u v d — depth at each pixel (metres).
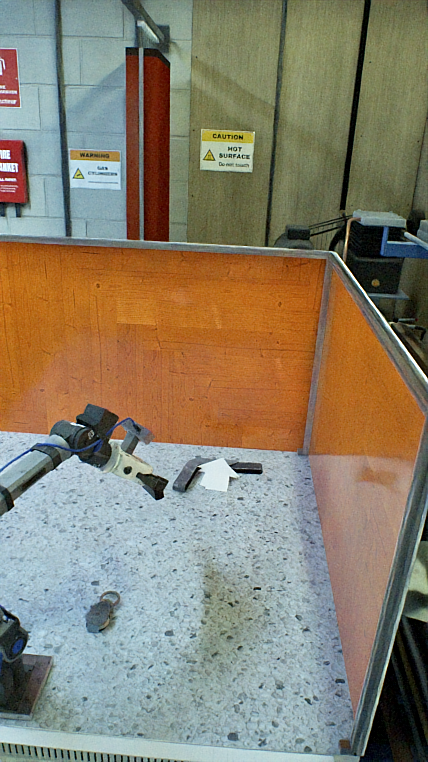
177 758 0.993
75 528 1.561
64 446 1.059
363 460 1.154
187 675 1.149
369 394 1.141
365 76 2.458
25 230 2.787
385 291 2.233
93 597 1.332
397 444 0.925
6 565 1.415
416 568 1.482
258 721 1.063
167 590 1.365
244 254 1.727
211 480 1.788
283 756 1.004
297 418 1.944
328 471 1.555
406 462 0.870
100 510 1.641
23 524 1.565
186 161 2.631
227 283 1.766
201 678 1.144
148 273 1.768
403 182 2.634
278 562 1.474
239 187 2.670
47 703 1.075
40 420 2.007
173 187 2.681
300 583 1.407
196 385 1.916
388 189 2.649
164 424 1.984
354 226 2.246
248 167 2.629
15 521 1.576
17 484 0.965
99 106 2.546
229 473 1.816
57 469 1.827
